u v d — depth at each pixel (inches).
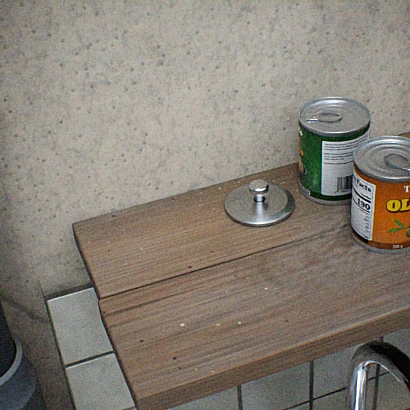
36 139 28.11
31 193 29.25
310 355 24.99
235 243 28.72
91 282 28.86
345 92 31.79
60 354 32.68
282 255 27.96
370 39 30.79
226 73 29.37
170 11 27.22
